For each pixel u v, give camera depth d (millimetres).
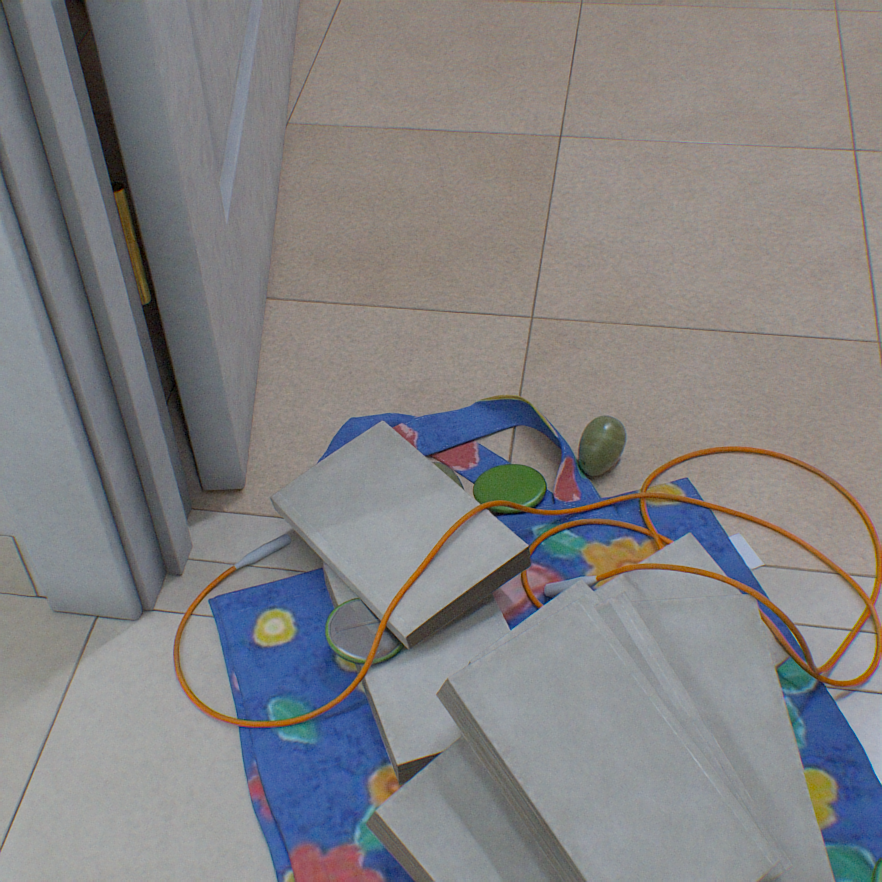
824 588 910
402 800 692
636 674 710
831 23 1473
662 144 1319
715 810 681
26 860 799
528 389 1073
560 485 977
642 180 1276
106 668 897
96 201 736
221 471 985
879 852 760
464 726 677
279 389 1090
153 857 795
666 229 1217
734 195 1249
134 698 879
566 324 1128
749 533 950
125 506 857
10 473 823
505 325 1132
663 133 1333
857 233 1195
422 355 1110
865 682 854
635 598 845
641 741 688
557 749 670
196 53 887
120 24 720
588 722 684
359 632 857
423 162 1321
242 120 1060
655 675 729
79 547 869
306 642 893
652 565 831
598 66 1436
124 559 881
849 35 1452
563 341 1113
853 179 1256
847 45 1437
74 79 720
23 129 665
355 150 1344
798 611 898
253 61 1136
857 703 843
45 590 915
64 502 835
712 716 743
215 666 893
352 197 1284
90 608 920
